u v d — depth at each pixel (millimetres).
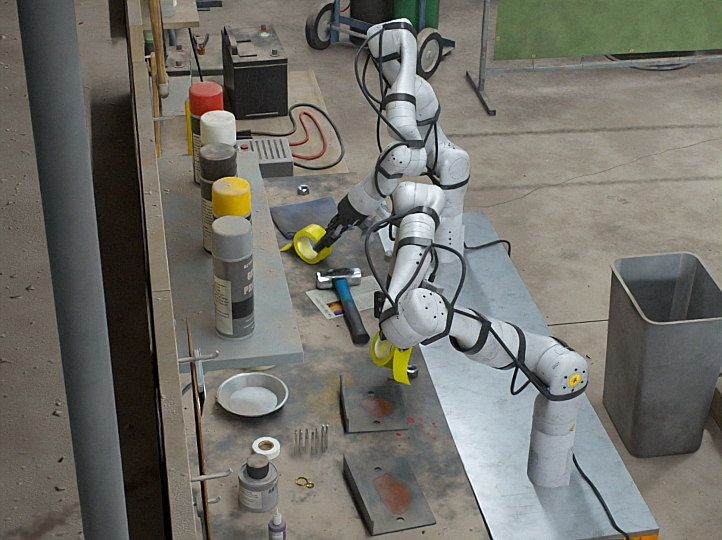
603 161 5789
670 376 3970
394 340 2520
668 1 6246
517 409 3137
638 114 6185
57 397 1193
